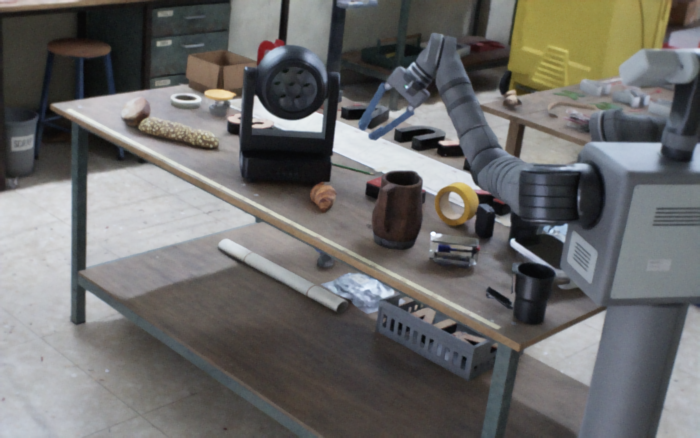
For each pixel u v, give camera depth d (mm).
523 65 7129
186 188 5210
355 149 3467
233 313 3625
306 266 4028
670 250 2020
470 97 2456
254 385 3219
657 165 1984
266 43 4047
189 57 3886
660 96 5792
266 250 4124
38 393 3443
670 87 5946
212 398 3523
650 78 1996
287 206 2970
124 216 4820
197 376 3638
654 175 1948
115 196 5024
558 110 5317
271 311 3667
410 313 3494
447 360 3471
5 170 5078
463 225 2977
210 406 3478
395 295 3605
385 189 2687
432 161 3437
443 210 2980
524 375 3444
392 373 3369
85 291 3851
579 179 1999
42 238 4517
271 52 3030
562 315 2523
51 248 4437
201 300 3687
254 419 3435
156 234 4676
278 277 3859
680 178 1963
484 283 2641
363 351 3478
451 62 2487
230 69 3814
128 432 3298
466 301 2538
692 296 2078
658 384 2148
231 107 3755
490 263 2757
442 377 3378
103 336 3819
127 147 3312
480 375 3415
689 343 4248
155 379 3593
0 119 4804
